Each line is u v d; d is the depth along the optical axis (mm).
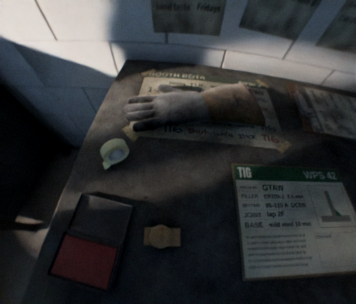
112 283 214
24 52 516
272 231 265
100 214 269
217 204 290
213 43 454
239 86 411
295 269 236
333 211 284
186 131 365
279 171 324
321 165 339
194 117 355
